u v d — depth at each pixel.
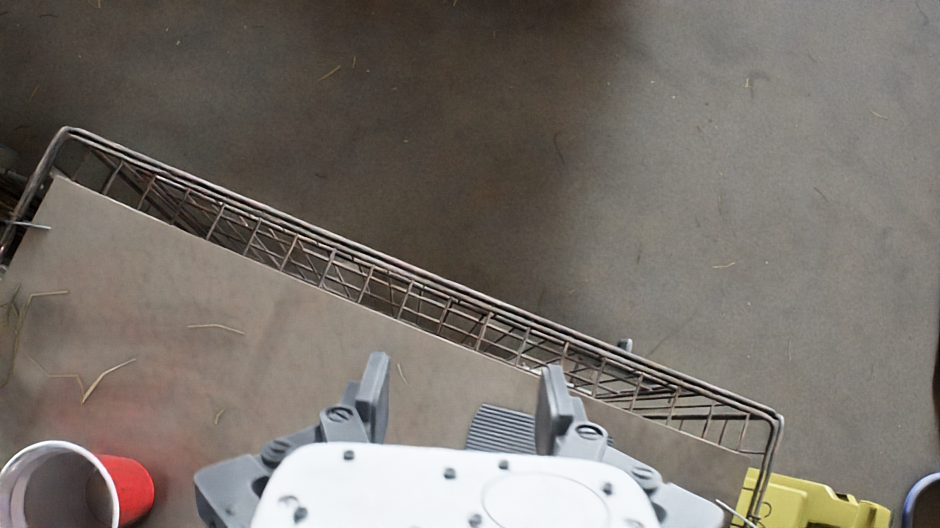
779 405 1.406
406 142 1.456
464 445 0.556
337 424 0.199
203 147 1.405
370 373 0.229
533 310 1.398
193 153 1.400
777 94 1.592
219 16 1.483
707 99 1.564
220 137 1.414
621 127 1.520
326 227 1.393
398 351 0.569
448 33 1.531
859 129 1.598
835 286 1.487
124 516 0.437
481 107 1.494
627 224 1.466
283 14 1.500
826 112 1.598
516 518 0.148
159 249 0.567
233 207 0.599
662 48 1.584
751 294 1.459
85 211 0.567
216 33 1.472
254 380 0.550
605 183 1.483
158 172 0.597
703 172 1.517
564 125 1.506
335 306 0.572
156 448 0.527
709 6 1.632
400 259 1.394
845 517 0.786
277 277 0.572
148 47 1.447
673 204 1.489
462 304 0.666
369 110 1.465
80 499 0.499
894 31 1.692
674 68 1.575
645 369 0.602
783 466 1.374
